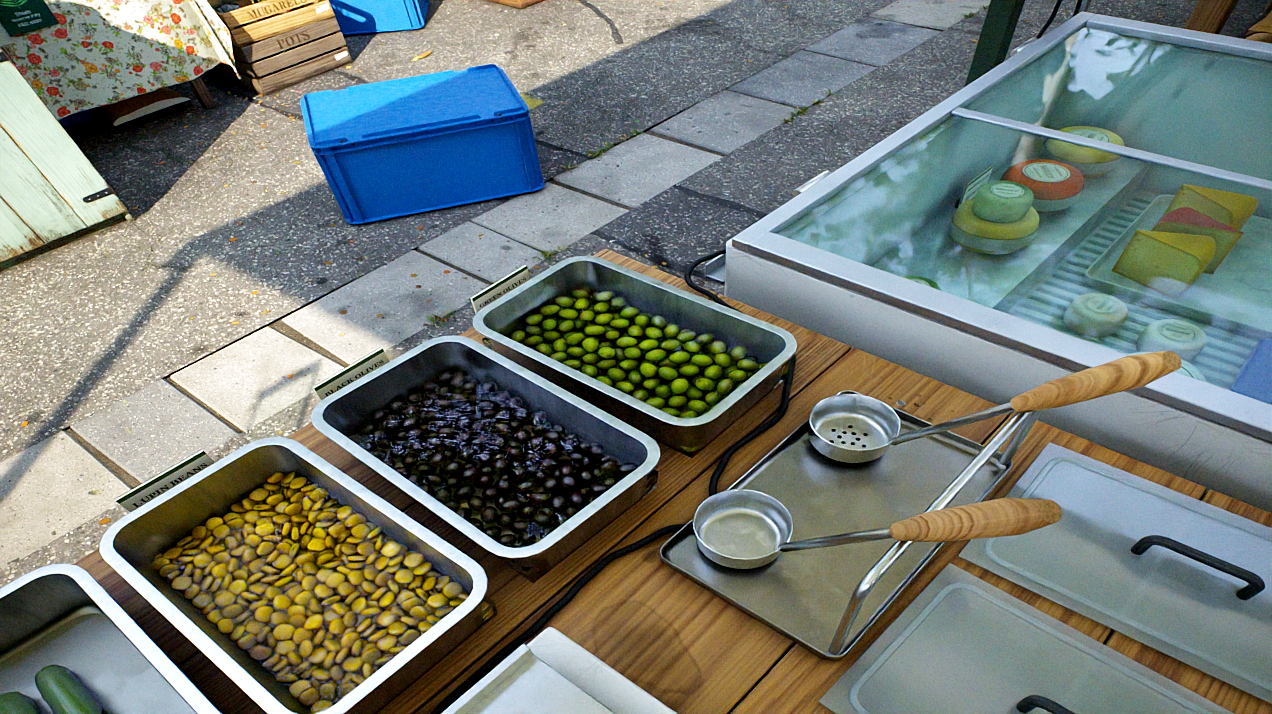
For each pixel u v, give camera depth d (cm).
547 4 371.6
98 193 240.7
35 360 208.5
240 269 232.9
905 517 64.5
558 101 299.7
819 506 65.7
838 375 76.6
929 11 343.0
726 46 327.5
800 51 320.9
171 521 63.5
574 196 252.3
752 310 84.1
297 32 311.1
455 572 59.1
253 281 228.4
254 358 204.7
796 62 313.8
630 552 63.7
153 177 274.4
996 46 134.6
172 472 65.0
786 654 57.0
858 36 328.2
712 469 69.2
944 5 346.9
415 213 249.5
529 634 58.5
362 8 347.7
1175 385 66.4
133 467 180.4
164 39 272.5
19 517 172.0
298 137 289.9
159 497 62.3
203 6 277.8
